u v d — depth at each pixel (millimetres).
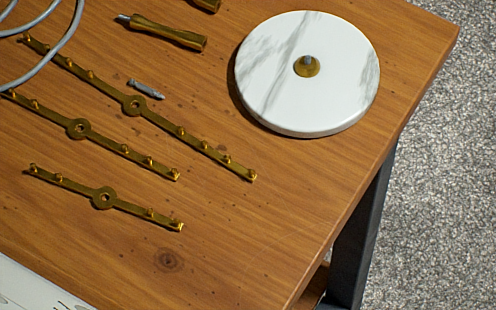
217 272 1010
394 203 2001
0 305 878
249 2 1151
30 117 1086
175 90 1101
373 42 1128
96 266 1012
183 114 1088
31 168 1049
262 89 1082
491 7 2205
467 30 2178
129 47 1124
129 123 1083
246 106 1082
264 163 1062
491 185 2018
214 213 1038
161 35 1125
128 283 1004
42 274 995
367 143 1073
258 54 1101
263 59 1098
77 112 1089
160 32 1121
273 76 1088
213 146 1071
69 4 1150
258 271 1010
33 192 1047
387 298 1915
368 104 1077
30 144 1072
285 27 1116
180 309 993
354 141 1074
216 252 1019
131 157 1060
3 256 999
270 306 994
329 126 1063
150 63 1115
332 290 1650
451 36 1132
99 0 1152
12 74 1109
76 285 986
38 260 996
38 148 1070
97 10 1146
